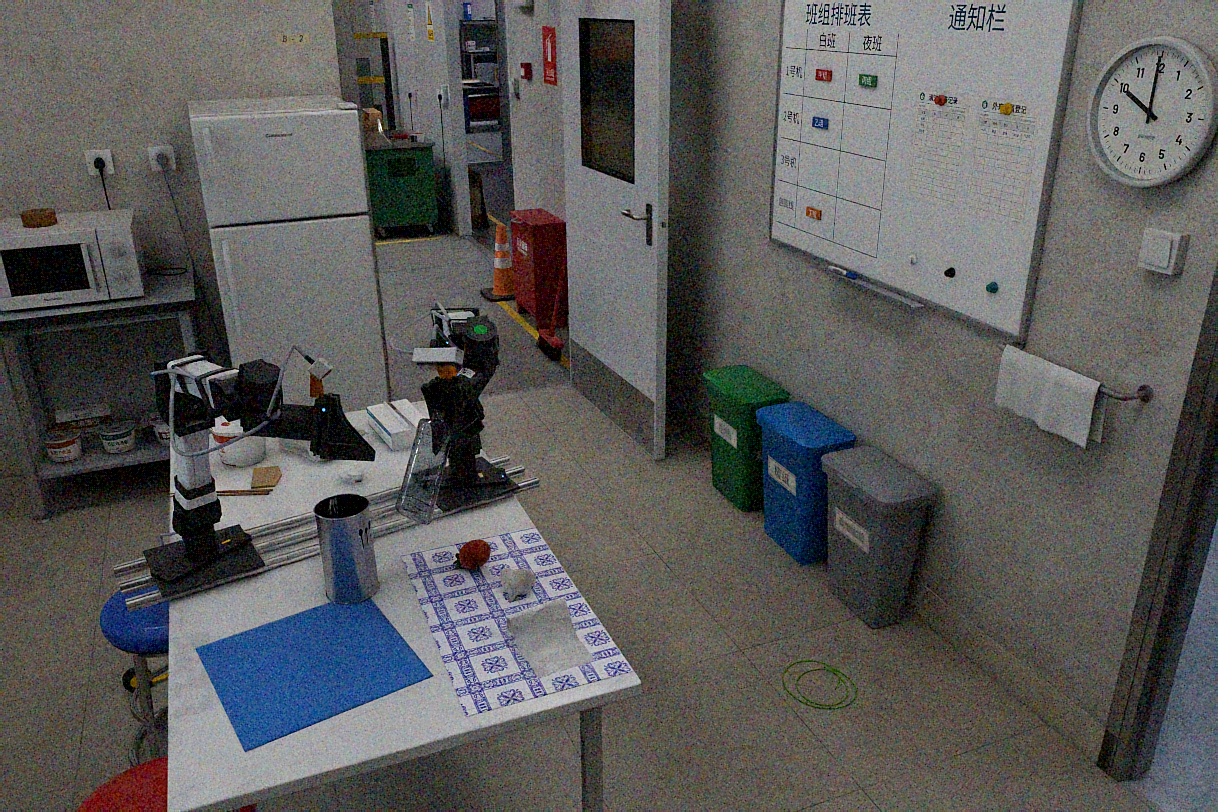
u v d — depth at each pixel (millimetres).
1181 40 1923
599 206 4163
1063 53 2210
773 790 2401
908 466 2993
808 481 3185
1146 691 2312
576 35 4078
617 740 2568
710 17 3674
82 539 3555
